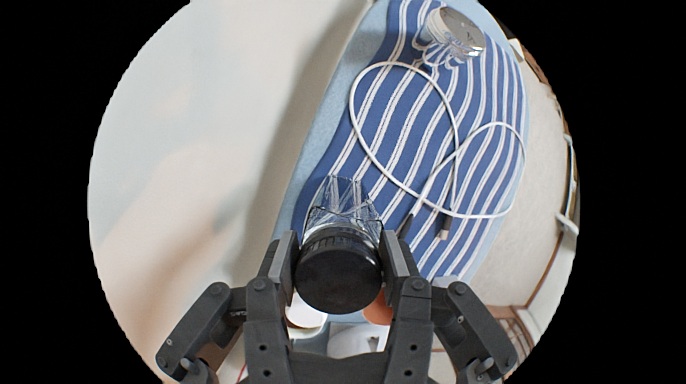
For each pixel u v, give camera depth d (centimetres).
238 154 22.3
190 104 10.3
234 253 34.2
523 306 147.7
